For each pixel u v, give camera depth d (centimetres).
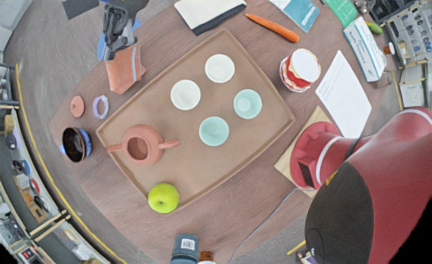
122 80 34.6
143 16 118.9
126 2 17.5
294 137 38.6
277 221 36.5
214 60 37.3
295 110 39.2
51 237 73.6
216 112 38.8
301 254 98.5
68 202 105.0
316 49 40.6
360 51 36.9
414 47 65.4
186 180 37.5
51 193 105.0
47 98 113.9
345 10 41.9
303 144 36.5
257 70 38.8
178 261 24.9
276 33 40.9
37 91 114.6
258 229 36.3
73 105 36.2
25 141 109.7
